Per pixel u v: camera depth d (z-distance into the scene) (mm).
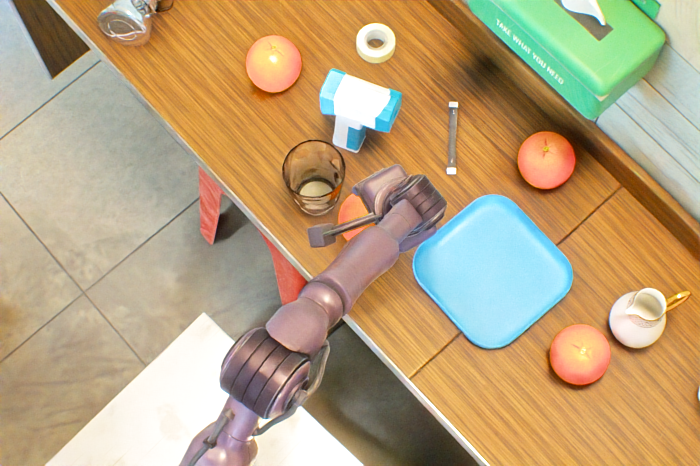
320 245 1361
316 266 1587
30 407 2305
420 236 1383
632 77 1305
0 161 2485
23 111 2523
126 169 2470
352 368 2317
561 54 1282
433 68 1682
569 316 1555
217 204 2147
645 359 1533
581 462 1490
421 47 1694
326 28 1708
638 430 1502
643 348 1538
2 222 2438
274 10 1721
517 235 1593
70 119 2513
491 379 1530
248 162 1641
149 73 1691
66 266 2402
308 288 1142
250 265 2393
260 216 1613
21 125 2512
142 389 1642
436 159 1635
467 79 1675
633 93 1448
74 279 2392
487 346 1518
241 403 1101
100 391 2313
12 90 2541
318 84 1678
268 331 1101
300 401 1094
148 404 1635
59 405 2305
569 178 1621
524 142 1584
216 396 1636
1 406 2307
